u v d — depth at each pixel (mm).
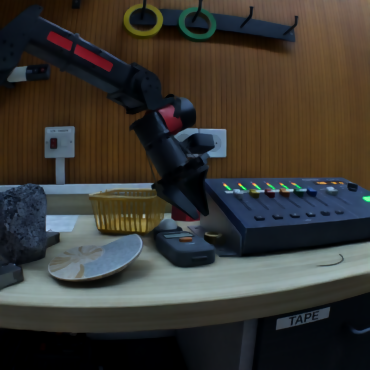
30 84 848
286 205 594
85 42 461
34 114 859
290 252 522
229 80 968
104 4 870
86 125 894
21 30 379
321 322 413
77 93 881
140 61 910
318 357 420
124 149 922
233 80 971
